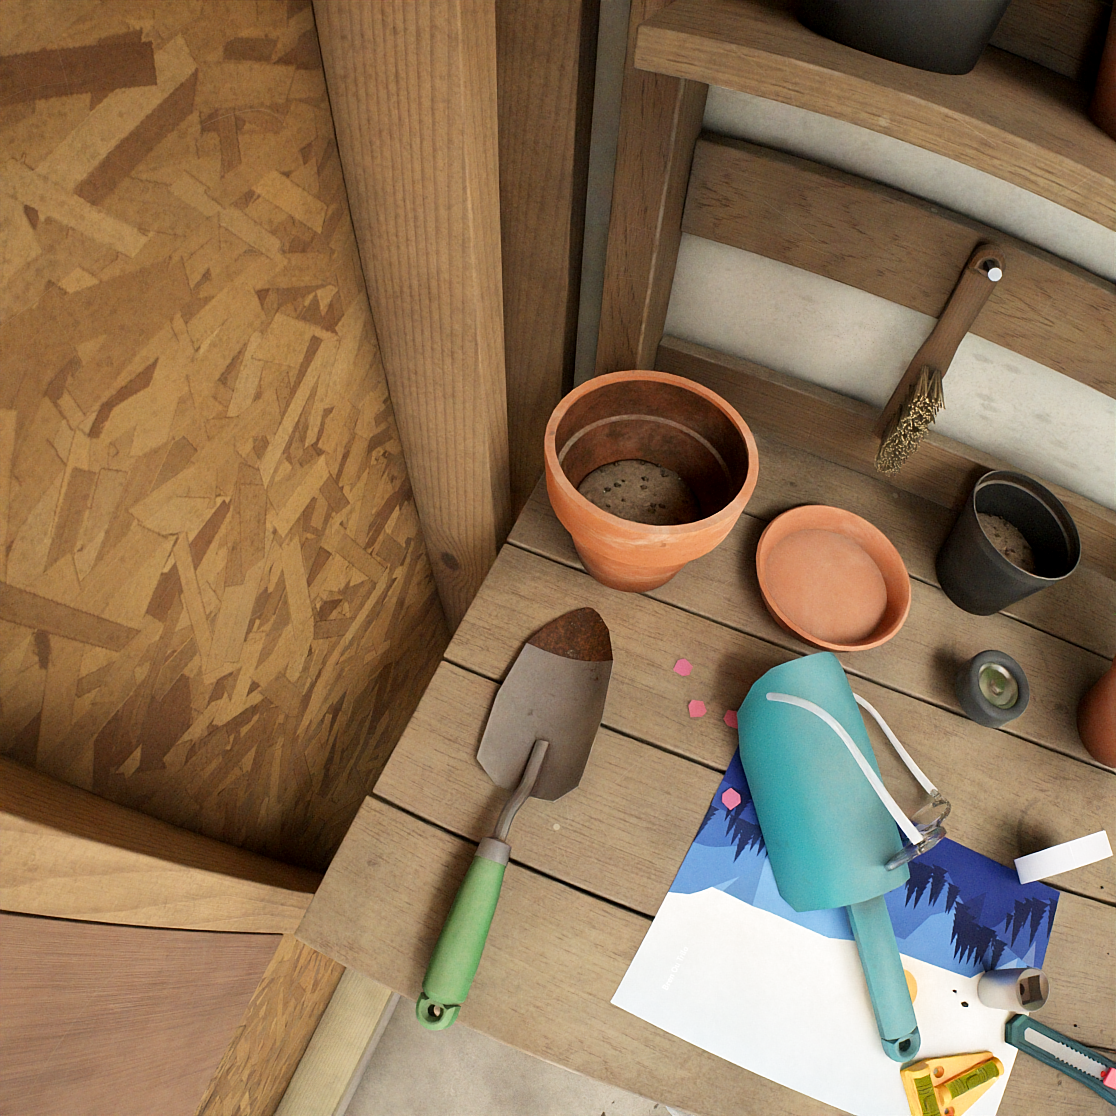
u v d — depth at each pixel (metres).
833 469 0.610
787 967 0.387
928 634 0.521
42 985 0.205
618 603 0.527
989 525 0.524
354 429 0.488
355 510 0.537
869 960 0.370
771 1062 0.355
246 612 0.434
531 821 0.437
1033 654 0.513
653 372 0.482
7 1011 0.186
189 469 0.334
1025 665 0.508
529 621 0.516
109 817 0.289
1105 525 0.514
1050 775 0.456
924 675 0.502
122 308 0.251
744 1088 0.347
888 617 0.515
